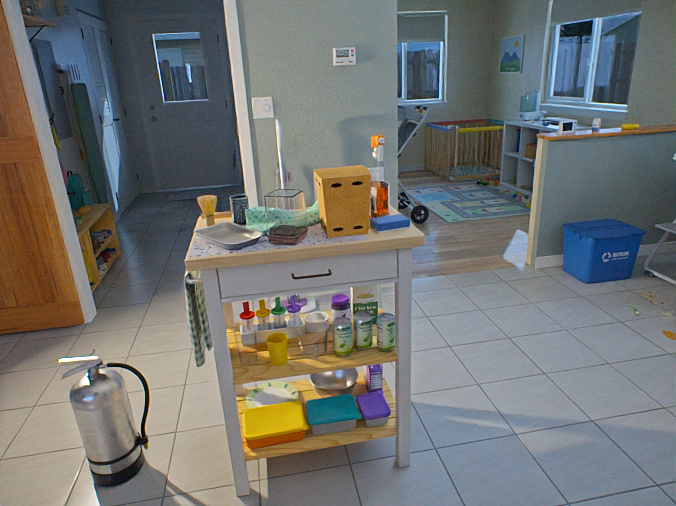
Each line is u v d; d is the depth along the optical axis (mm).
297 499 1659
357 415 1704
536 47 5546
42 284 2796
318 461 1817
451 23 6313
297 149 2842
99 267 3532
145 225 4894
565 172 3217
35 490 1748
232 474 1776
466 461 1784
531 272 3362
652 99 4035
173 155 6240
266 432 1660
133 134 6063
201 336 1696
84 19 4778
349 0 2623
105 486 1751
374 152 1589
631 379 2195
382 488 1686
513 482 1685
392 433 1715
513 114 6180
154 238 4476
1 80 2408
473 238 4078
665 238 3223
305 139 2831
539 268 3422
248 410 1774
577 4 4846
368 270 1470
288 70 2686
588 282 3143
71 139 4081
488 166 6927
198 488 1723
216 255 1363
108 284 3504
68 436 2008
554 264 3435
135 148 6122
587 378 2215
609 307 2839
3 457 1912
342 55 2684
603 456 1777
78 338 2779
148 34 5727
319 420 1687
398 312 1544
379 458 1820
